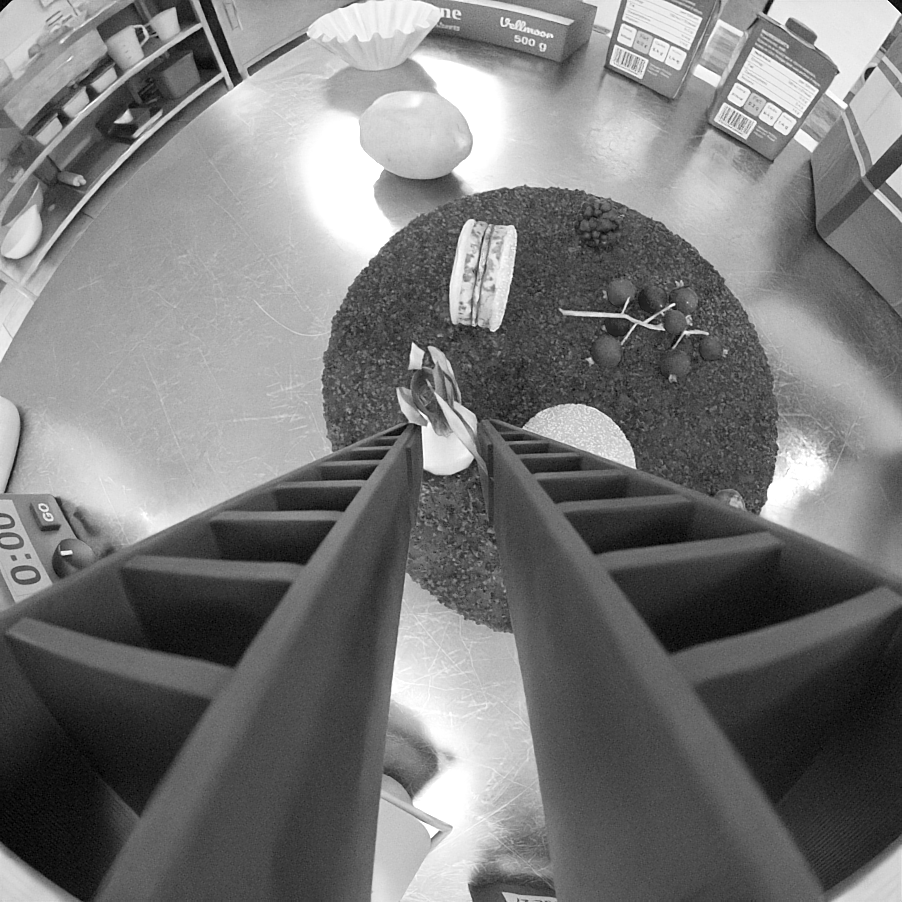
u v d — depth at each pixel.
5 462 0.173
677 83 0.225
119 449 0.185
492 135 0.225
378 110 0.171
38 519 0.151
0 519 0.127
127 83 1.132
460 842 0.147
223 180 0.221
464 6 0.223
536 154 0.222
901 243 0.158
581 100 0.238
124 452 0.184
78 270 0.211
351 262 0.204
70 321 0.202
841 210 0.183
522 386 0.141
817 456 0.184
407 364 0.143
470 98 0.235
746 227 0.215
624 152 0.225
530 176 0.217
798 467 0.183
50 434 0.187
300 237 0.208
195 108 1.474
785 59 0.139
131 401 0.190
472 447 0.082
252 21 1.152
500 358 0.142
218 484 0.181
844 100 1.828
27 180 1.066
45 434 0.187
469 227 0.115
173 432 0.186
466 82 0.240
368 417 0.139
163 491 0.180
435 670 0.166
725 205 0.218
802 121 0.179
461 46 0.256
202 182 0.222
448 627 0.170
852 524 0.176
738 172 0.227
